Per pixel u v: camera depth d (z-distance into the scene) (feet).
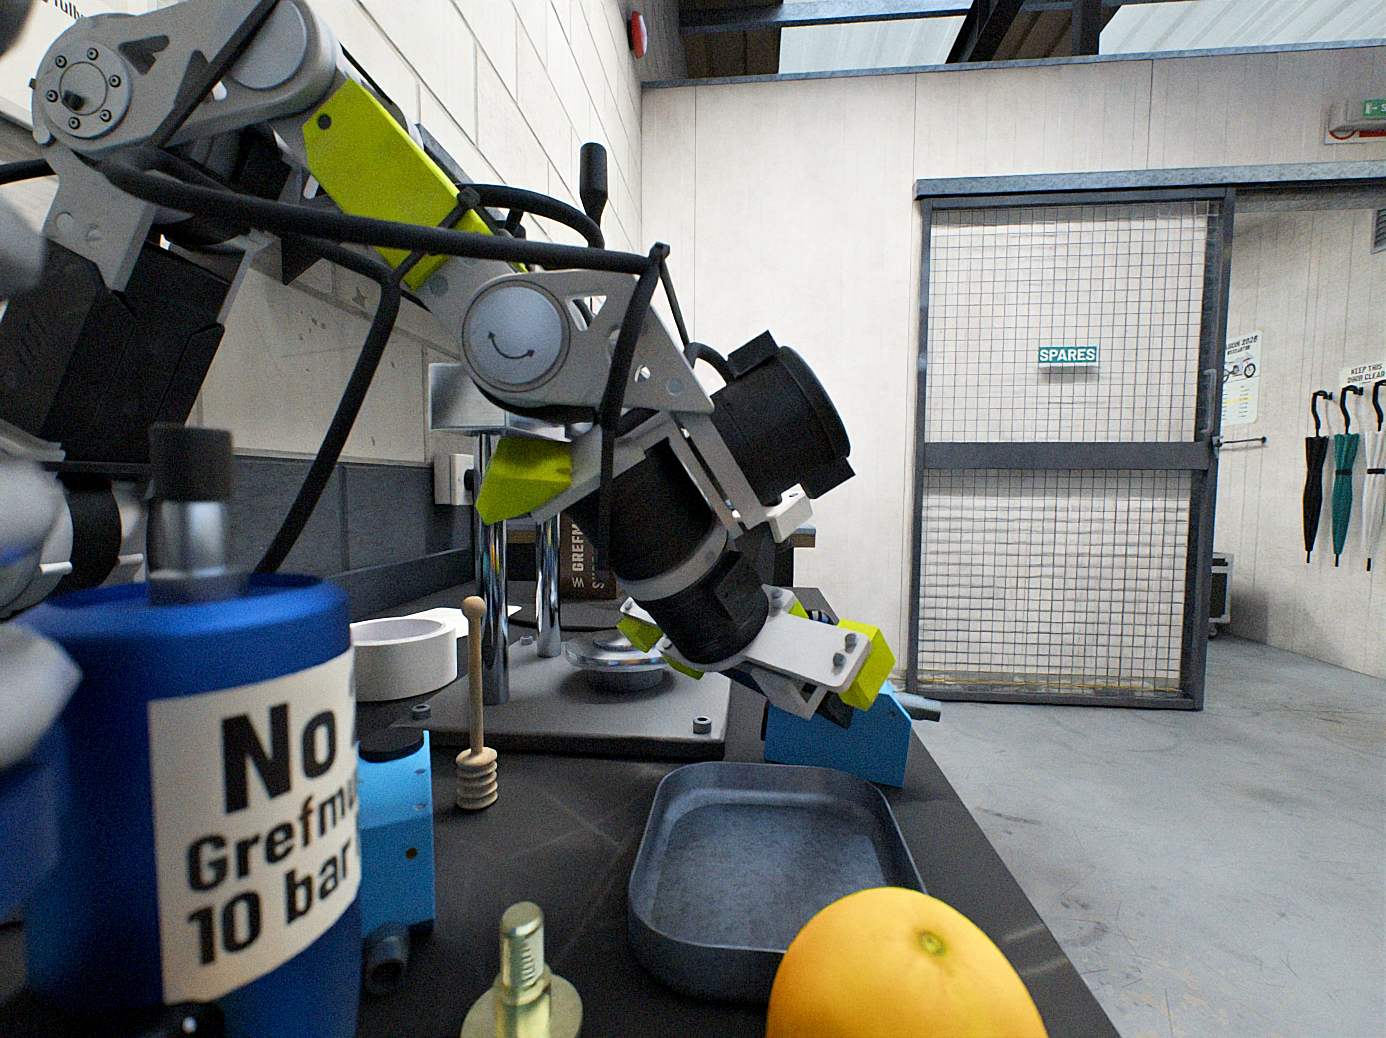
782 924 0.746
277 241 2.144
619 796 1.072
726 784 1.052
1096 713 8.500
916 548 8.805
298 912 0.334
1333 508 10.762
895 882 0.820
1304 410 11.640
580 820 0.994
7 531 0.171
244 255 0.981
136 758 0.285
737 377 0.882
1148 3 12.336
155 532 0.975
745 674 1.203
